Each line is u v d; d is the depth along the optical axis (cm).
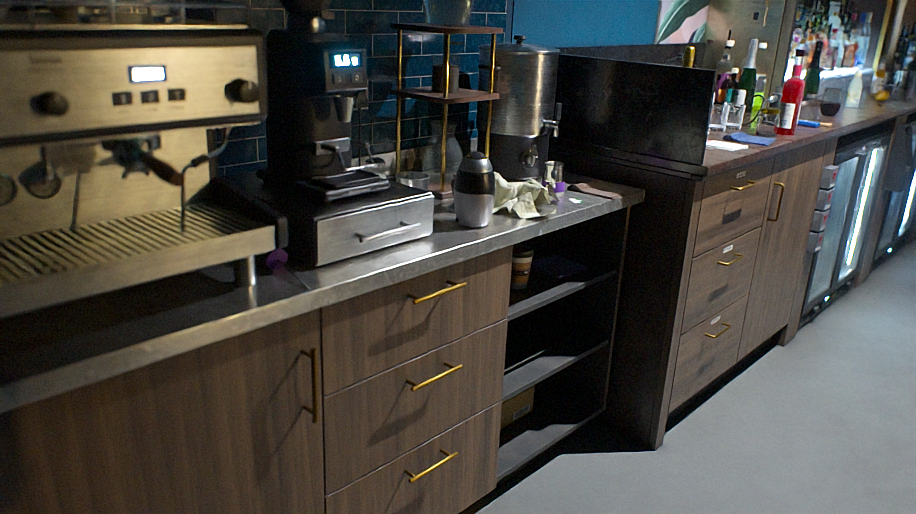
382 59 220.5
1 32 103.0
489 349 197.8
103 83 113.9
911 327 370.6
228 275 149.9
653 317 246.9
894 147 394.7
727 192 246.1
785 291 322.4
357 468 171.1
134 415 125.5
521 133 229.8
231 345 136.4
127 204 141.9
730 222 254.9
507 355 238.9
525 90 225.3
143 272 123.4
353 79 161.7
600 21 298.4
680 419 279.2
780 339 342.9
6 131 105.9
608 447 259.6
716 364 282.0
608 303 251.0
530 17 265.7
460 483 204.4
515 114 227.7
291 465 155.5
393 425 176.6
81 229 136.2
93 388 118.9
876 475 251.0
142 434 127.6
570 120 252.1
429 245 173.1
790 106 275.6
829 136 301.2
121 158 125.8
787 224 300.6
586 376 264.5
